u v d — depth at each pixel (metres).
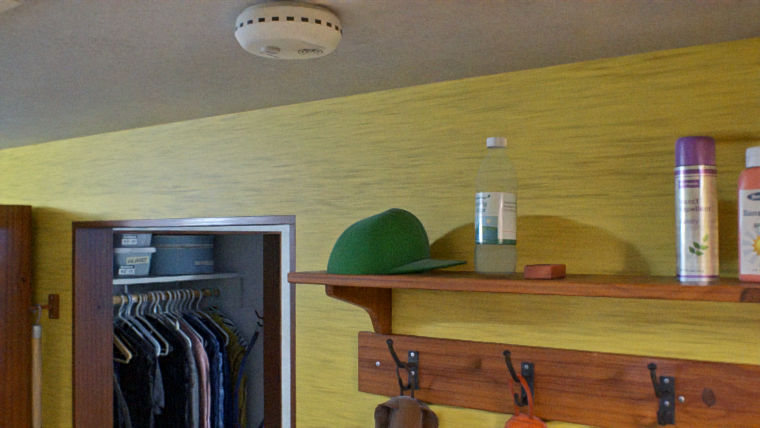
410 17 0.937
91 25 0.956
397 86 1.372
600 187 1.155
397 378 1.354
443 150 1.328
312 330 1.504
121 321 3.389
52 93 1.405
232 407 3.177
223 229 2.854
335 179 1.476
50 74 1.241
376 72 1.253
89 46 1.062
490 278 1.058
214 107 1.580
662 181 1.098
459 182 1.307
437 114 1.337
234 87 1.370
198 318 3.274
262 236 3.340
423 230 1.246
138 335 2.948
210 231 2.802
